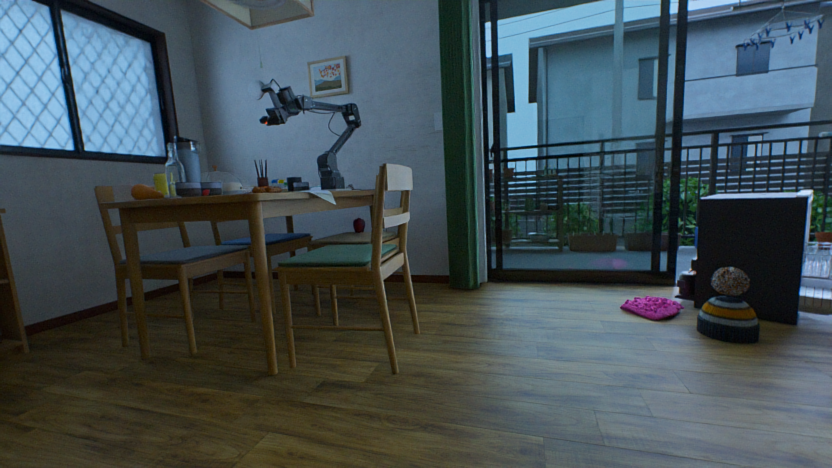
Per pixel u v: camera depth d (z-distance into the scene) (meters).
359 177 2.650
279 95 1.574
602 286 2.285
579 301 2.018
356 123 2.056
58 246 2.066
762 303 1.607
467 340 1.577
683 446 0.887
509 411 1.062
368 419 1.060
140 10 2.524
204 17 2.842
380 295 1.281
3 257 1.629
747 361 1.274
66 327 2.041
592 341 1.501
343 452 0.929
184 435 1.031
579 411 1.045
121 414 1.153
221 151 2.983
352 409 1.113
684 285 1.874
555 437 0.942
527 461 0.865
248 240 2.113
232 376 1.365
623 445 0.901
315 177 2.758
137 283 1.513
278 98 1.586
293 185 1.978
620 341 1.487
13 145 1.970
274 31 2.680
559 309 1.906
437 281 2.581
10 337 1.706
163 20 2.685
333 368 1.386
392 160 2.555
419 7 2.348
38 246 1.981
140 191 1.432
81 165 2.178
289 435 1.007
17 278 1.898
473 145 2.220
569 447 0.904
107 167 2.313
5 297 1.670
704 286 1.761
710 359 1.302
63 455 0.974
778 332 1.492
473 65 2.208
